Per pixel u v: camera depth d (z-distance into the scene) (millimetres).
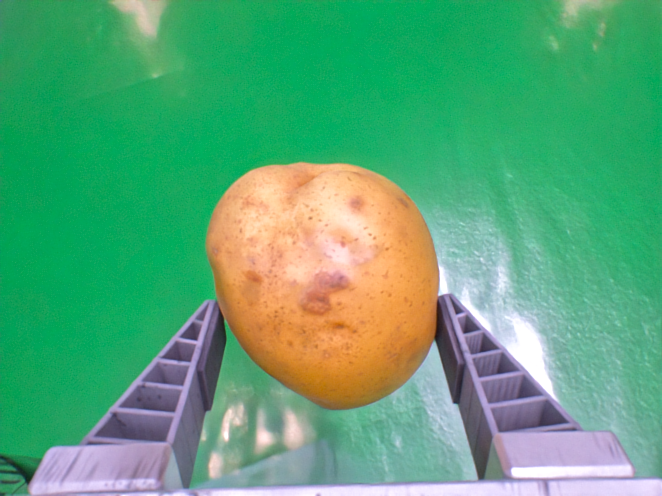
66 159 428
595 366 325
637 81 412
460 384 156
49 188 417
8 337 366
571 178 381
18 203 413
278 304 147
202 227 390
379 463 312
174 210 398
